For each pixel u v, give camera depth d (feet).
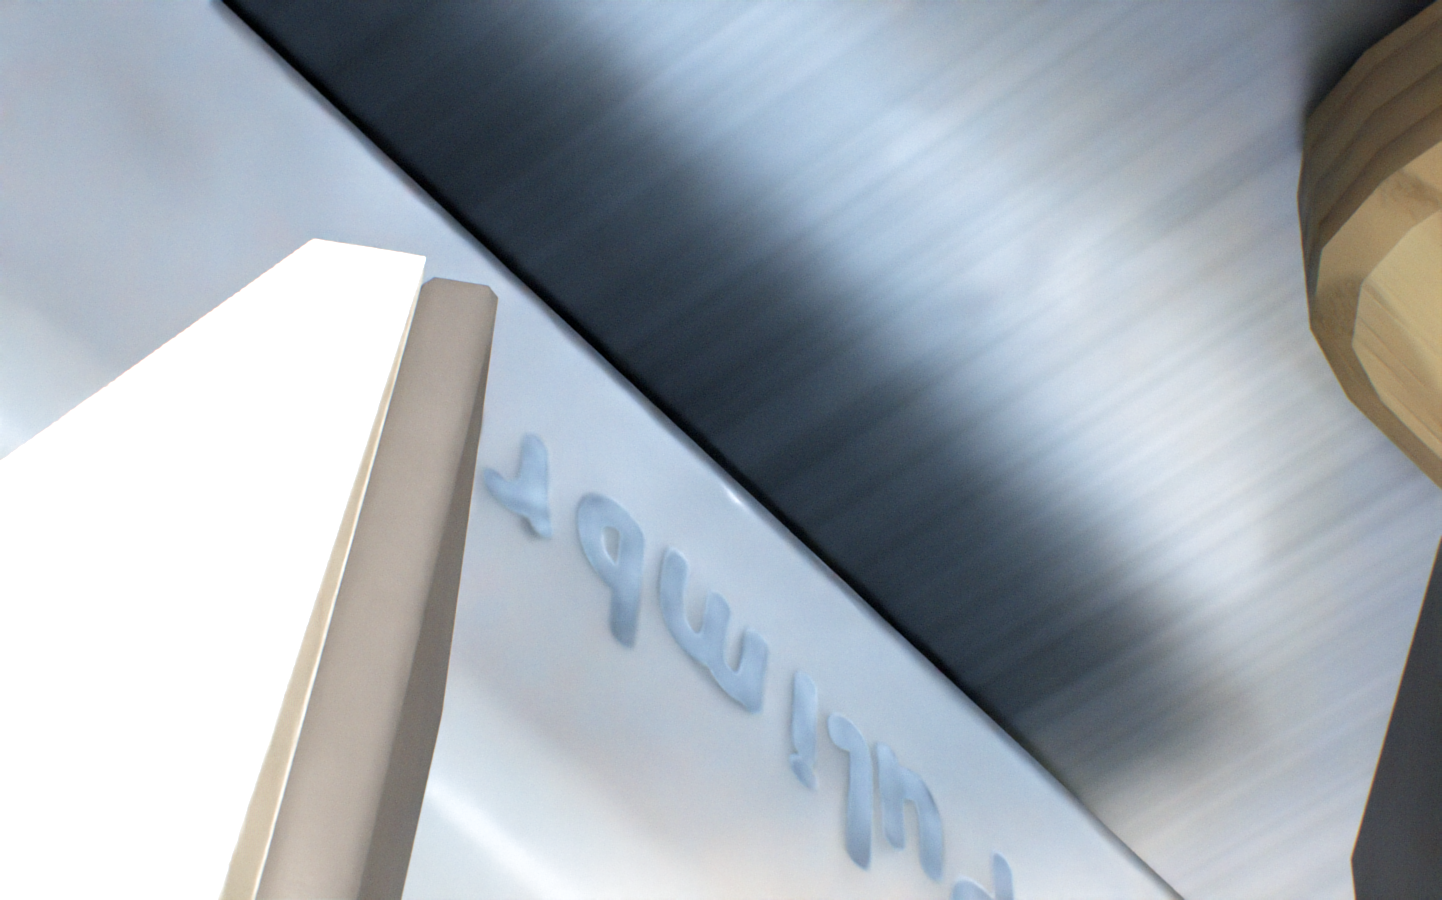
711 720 0.827
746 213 0.918
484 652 0.773
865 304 0.931
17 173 0.732
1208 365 0.937
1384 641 0.985
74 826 0.247
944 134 0.902
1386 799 0.356
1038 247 0.919
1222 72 0.888
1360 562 0.971
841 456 0.959
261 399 0.311
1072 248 0.919
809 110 0.900
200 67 0.801
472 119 0.906
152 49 0.790
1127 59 0.887
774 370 0.944
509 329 0.845
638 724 0.804
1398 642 0.985
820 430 0.955
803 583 0.890
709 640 0.841
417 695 0.314
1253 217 0.911
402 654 0.297
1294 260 0.918
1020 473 0.959
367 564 0.306
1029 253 0.920
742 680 0.843
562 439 0.839
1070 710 1.004
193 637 0.273
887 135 0.903
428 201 0.851
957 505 0.966
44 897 0.239
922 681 0.911
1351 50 0.883
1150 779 1.017
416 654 0.302
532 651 0.787
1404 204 0.832
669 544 0.852
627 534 0.837
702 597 0.851
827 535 0.974
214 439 0.303
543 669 0.786
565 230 0.923
